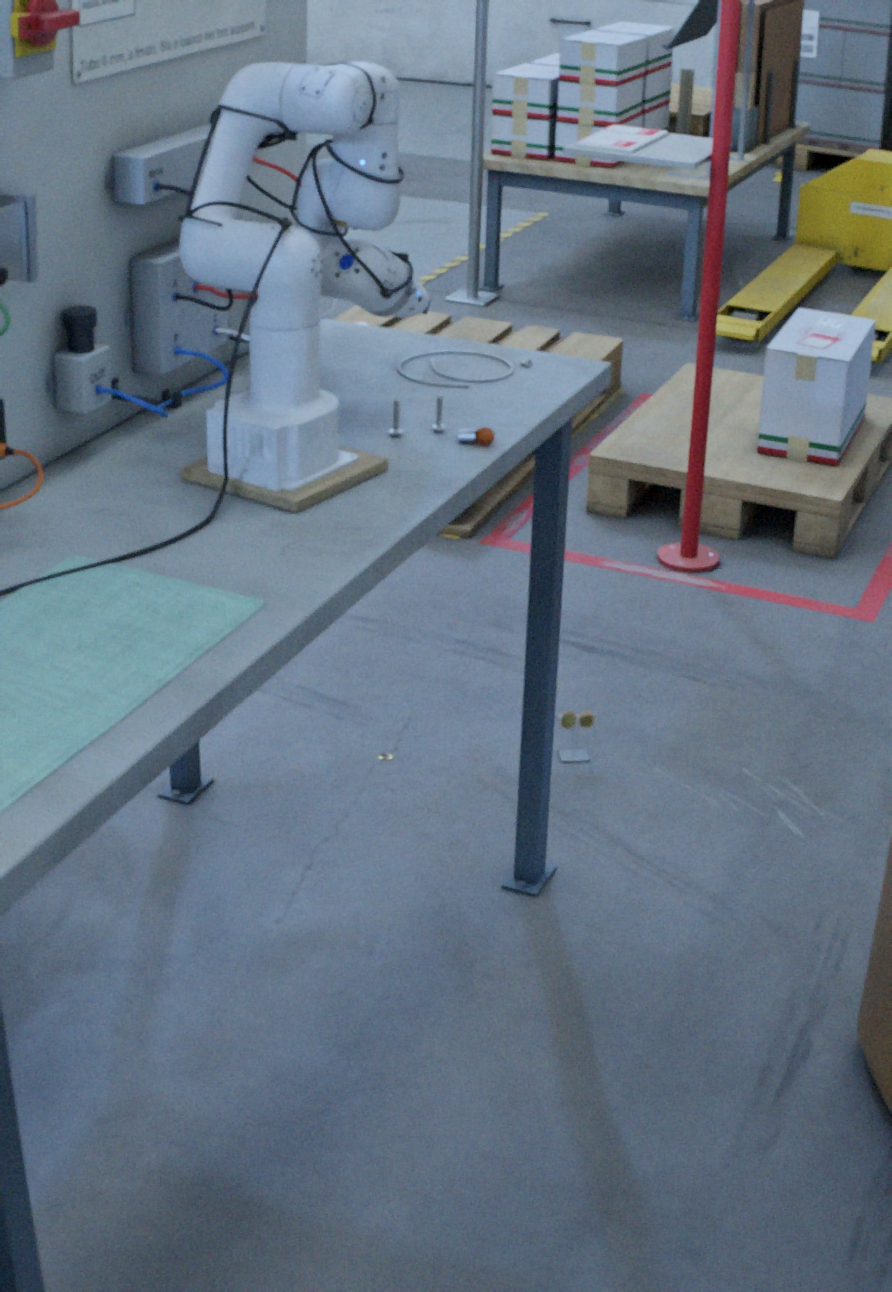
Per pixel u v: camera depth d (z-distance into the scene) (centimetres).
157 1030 256.7
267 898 287.5
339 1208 226.0
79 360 211.7
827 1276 216.7
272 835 303.9
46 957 270.8
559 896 290.8
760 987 270.4
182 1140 236.1
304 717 340.3
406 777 322.2
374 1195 228.4
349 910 285.4
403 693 349.9
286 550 196.8
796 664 366.1
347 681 353.5
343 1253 218.8
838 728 342.8
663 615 384.3
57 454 218.8
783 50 632.5
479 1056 254.5
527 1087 248.7
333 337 266.1
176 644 175.9
